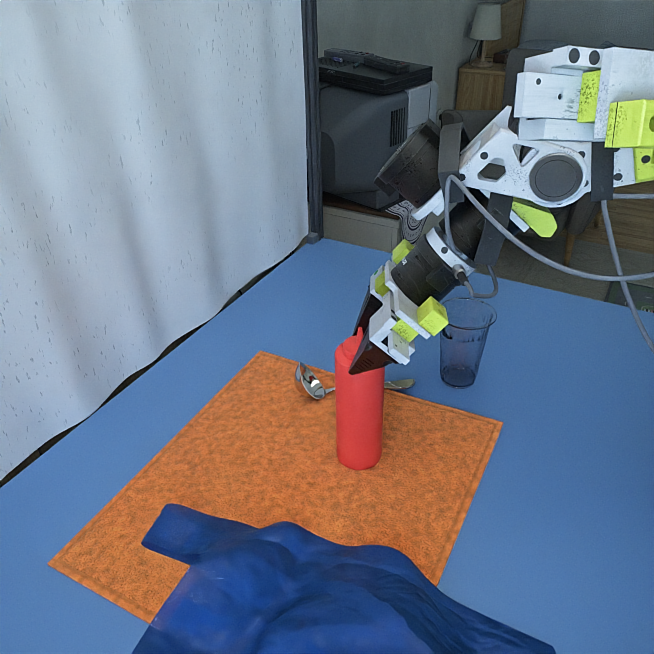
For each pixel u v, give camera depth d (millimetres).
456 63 3834
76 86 674
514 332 949
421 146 526
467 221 547
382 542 633
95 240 752
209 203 938
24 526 664
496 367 878
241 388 845
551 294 1041
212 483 704
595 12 4567
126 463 738
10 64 601
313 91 1062
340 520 658
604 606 574
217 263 991
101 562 621
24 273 668
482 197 537
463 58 3928
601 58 284
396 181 545
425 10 3186
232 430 776
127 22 704
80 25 660
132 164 777
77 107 681
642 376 854
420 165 530
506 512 666
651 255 2838
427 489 690
